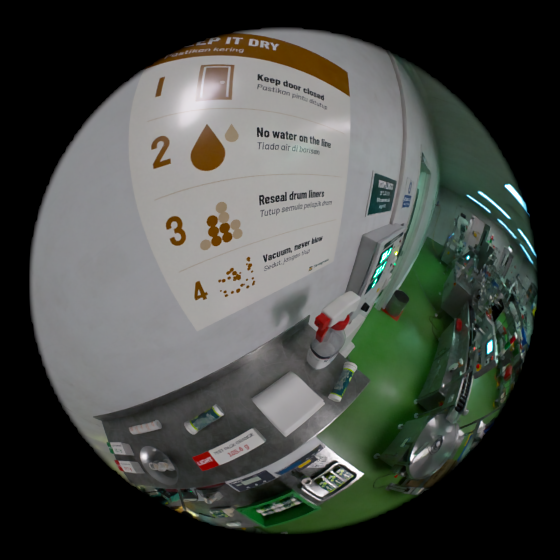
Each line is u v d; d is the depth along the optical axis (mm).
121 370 131
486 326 619
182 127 69
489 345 345
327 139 157
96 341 91
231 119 88
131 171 64
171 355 194
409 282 2707
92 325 84
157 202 97
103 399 98
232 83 56
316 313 446
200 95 53
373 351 1687
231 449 162
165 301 152
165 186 95
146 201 90
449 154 776
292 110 108
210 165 109
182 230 128
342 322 237
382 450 698
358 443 852
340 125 150
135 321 132
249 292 231
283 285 273
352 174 230
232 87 60
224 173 122
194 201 120
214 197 131
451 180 1941
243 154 120
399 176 359
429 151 554
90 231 59
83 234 53
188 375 243
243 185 141
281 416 246
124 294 111
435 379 945
